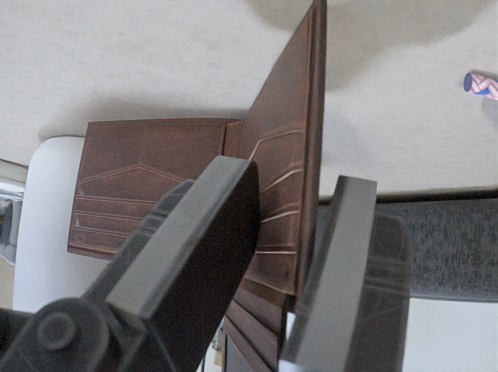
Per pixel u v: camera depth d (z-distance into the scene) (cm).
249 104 11.4
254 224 7.2
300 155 5.5
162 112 12.6
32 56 8.4
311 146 5.4
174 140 12.8
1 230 56.2
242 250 6.8
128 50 8.4
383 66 8.0
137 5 6.5
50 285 14.1
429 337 35.5
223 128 12.5
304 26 6.0
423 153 13.8
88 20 7.0
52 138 16.1
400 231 5.3
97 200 13.1
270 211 6.7
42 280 14.1
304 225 5.2
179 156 12.6
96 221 13.0
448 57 7.0
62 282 14.3
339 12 6.3
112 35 7.7
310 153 5.4
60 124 14.6
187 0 6.4
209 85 10.2
